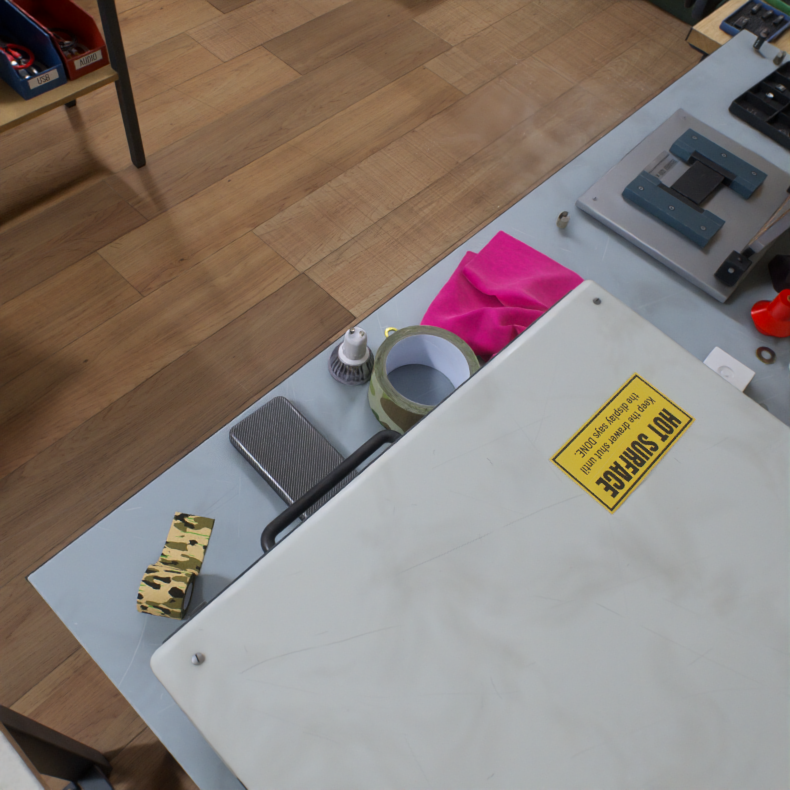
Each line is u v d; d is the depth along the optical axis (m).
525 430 0.470
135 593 0.618
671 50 2.552
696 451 0.476
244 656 0.380
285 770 0.355
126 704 1.296
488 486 0.446
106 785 1.101
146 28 2.285
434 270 0.843
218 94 2.163
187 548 0.643
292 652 0.383
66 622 0.600
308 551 0.412
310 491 0.619
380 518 0.428
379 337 0.785
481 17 2.524
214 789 0.551
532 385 0.489
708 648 0.410
